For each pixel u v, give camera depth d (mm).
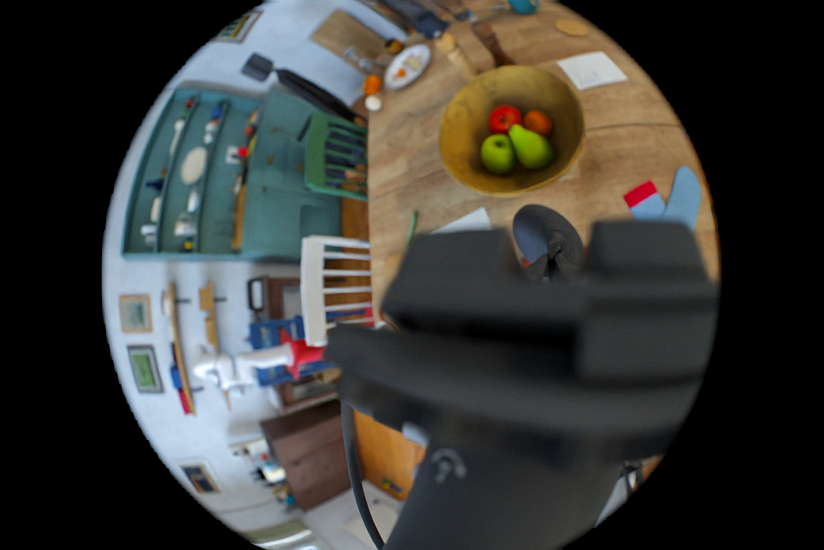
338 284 2152
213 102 1252
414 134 584
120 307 728
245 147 1511
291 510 1258
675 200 206
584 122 234
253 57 569
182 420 1029
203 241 1402
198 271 1387
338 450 1816
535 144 321
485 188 386
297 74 861
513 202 423
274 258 1767
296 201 1725
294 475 1407
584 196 332
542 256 114
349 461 80
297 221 1732
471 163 430
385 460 1796
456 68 483
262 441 1441
